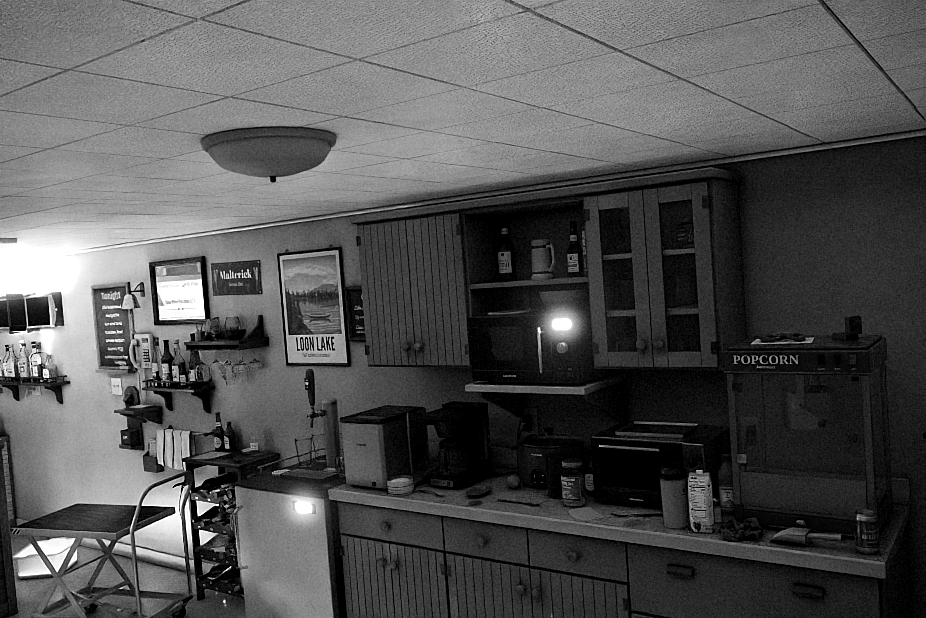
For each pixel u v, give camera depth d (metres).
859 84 1.865
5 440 6.546
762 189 3.016
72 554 4.273
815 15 1.285
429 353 3.571
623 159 2.914
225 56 1.272
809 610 2.457
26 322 6.064
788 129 2.481
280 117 1.759
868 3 1.245
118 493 5.705
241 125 1.816
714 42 1.403
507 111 1.878
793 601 2.482
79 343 5.848
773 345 2.626
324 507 3.567
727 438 3.040
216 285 4.895
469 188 3.526
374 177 2.907
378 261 3.701
